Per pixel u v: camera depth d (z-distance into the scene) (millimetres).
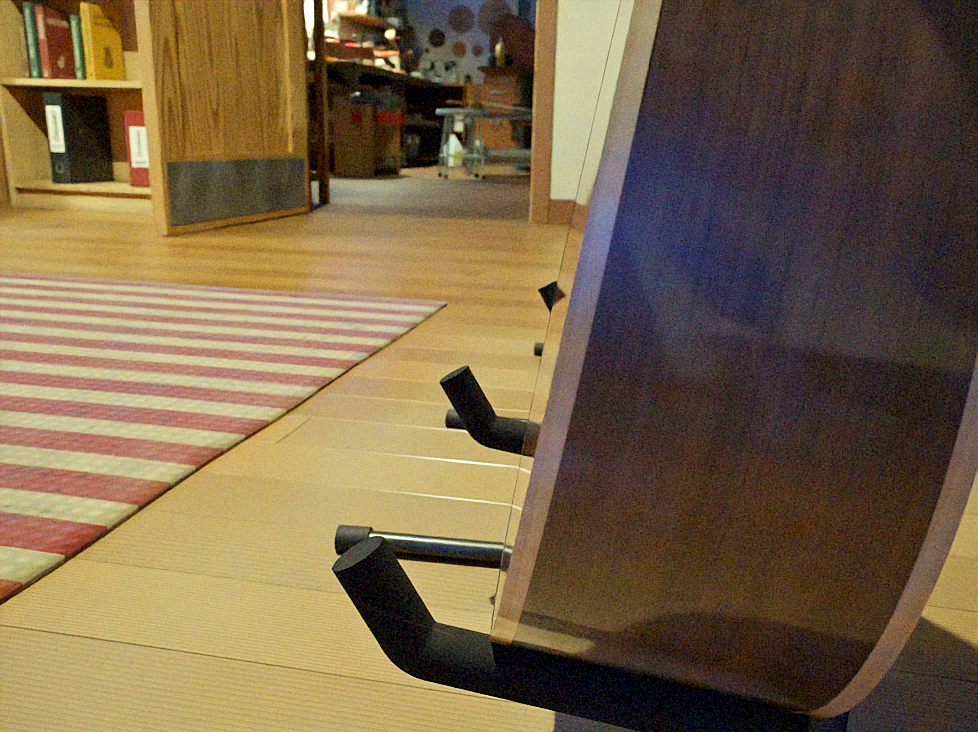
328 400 971
